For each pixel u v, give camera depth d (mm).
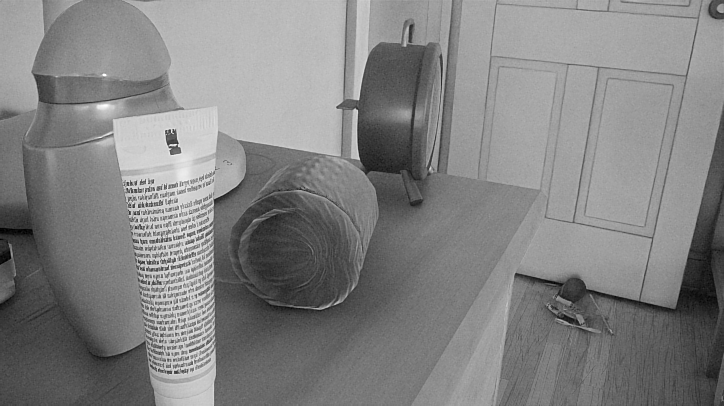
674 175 1896
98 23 199
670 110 1858
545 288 2137
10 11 617
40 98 196
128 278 221
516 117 2059
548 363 1712
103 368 230
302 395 221
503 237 367
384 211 399
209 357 185
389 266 323
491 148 2125
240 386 224
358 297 291
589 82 1928
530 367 1690
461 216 397
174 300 172
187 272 173
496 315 421
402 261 330
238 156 431
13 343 242
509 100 2054
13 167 354
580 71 1930
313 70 1210
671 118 1863
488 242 359
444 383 240
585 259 2089
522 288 2129
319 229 262
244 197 411
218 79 944
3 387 216
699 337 1874
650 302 2034
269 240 265
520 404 1539
